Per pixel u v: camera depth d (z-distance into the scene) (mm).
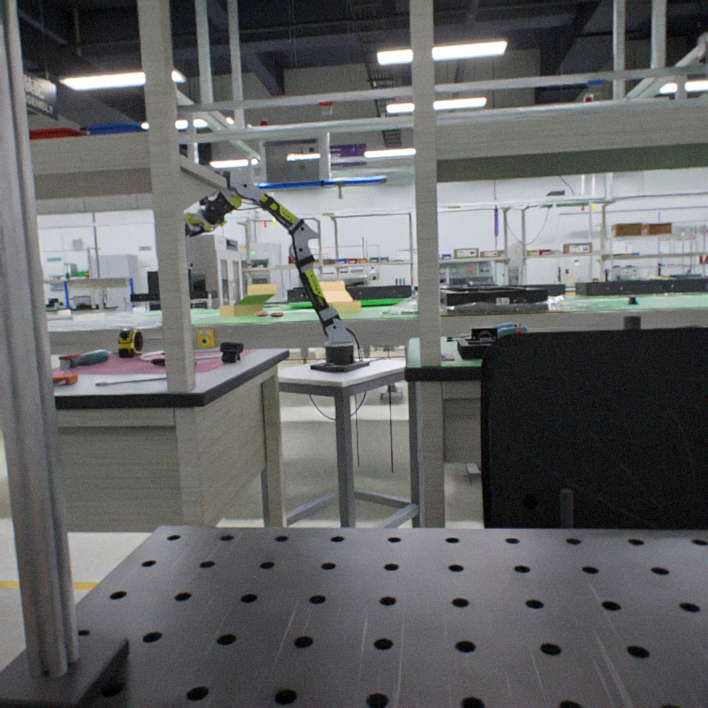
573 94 11150
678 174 4015
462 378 1090
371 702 324
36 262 319
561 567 455
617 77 2753
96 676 331
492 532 523
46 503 322
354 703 317
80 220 12989
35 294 319
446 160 1094
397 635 376
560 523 772
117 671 352
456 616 395
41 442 319
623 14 3709
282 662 354
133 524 1267
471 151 1079
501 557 476
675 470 809
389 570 473
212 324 2833
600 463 820
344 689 328
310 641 379
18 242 305
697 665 336
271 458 1705
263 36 9013
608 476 819
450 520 2378
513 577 443
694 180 4008
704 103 2857
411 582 442
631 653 356
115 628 397
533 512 829
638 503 813
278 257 12514
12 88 307
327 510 2537
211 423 1276
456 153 1082
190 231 1785
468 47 5576
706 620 379
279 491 1714
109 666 343
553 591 421
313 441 3676
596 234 11844
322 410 4581
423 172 1060
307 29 8930
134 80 6078
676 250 11707
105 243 12986
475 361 1145
